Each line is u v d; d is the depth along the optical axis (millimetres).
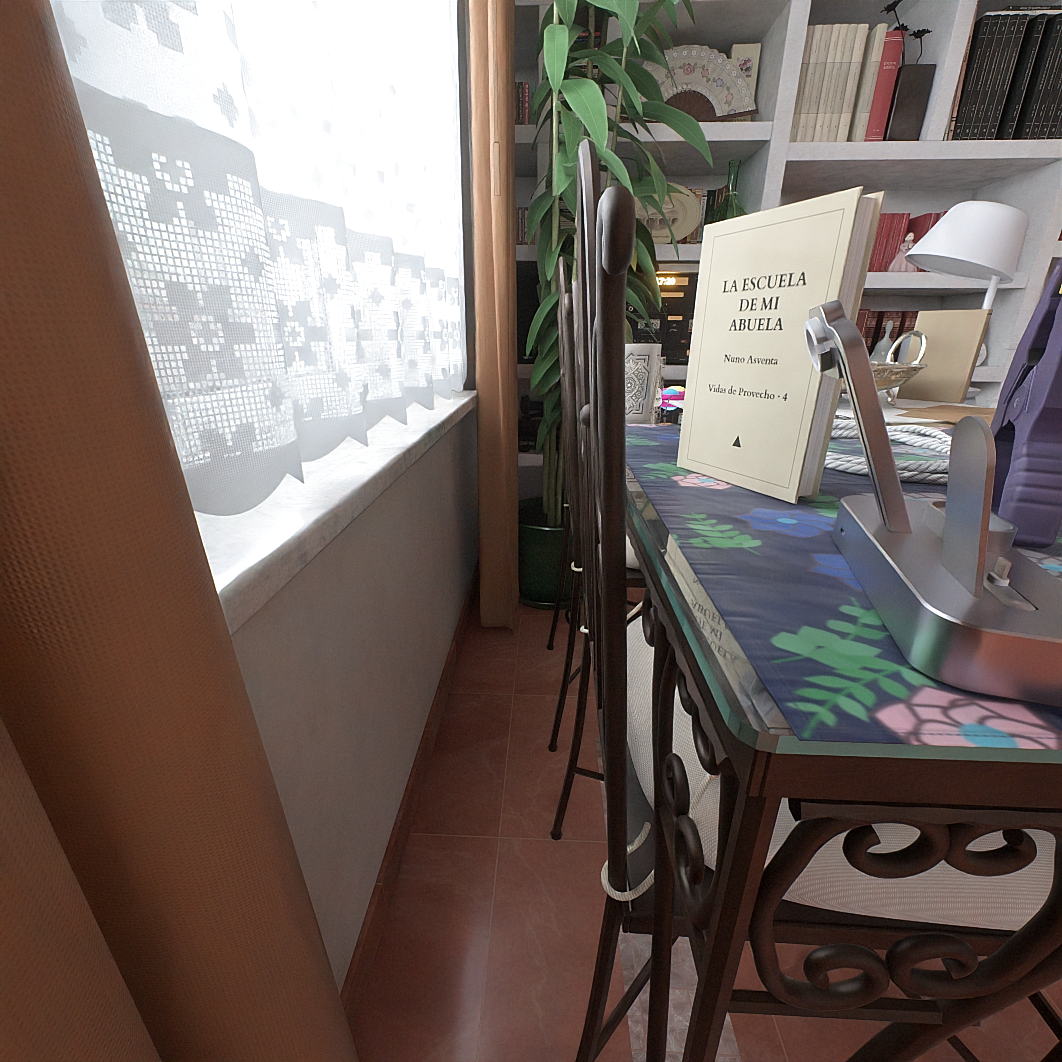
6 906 95
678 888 307
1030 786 182
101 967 122
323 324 758
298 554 376
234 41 314
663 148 1573
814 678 188
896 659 199
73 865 167
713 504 383
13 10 107
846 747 165
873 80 1465
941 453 554
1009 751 163
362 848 724
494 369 1310
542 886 852
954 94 1467
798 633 217
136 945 183
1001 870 209
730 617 229
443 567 1270
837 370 265
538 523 1689
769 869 221
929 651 187
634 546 427
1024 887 368
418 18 775
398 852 867
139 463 143
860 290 339
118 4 254
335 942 633
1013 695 176
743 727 170
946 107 1456
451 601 1389
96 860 165
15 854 98
